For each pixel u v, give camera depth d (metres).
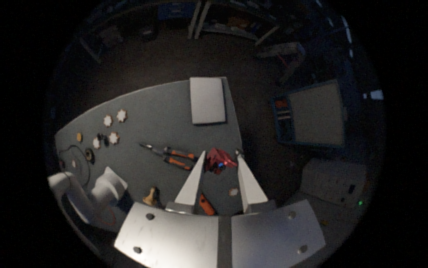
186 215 0.054
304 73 2.185
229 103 0.476
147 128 0.368
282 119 1.387
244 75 1.419
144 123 0.364
